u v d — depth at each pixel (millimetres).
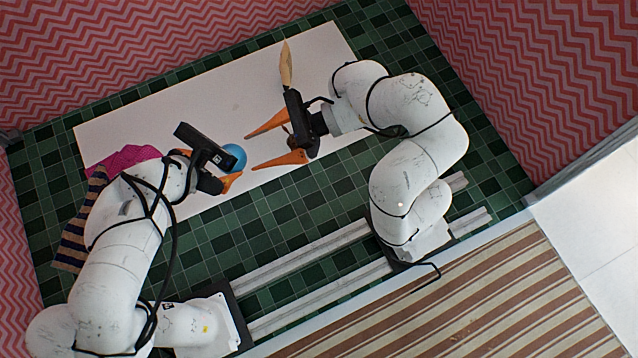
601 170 2012
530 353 1739
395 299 1824
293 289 1108
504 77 1112
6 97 1144
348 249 1141
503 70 1103
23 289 1053
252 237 1157
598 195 1971
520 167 1211
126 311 545
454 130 674
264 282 1076
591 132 917
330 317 1085
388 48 1356
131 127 1277
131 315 559
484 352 1745
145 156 1193
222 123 1275
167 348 1064
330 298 1059
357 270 1081
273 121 952
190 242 1155
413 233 832
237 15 1270
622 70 783
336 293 1063
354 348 1760
